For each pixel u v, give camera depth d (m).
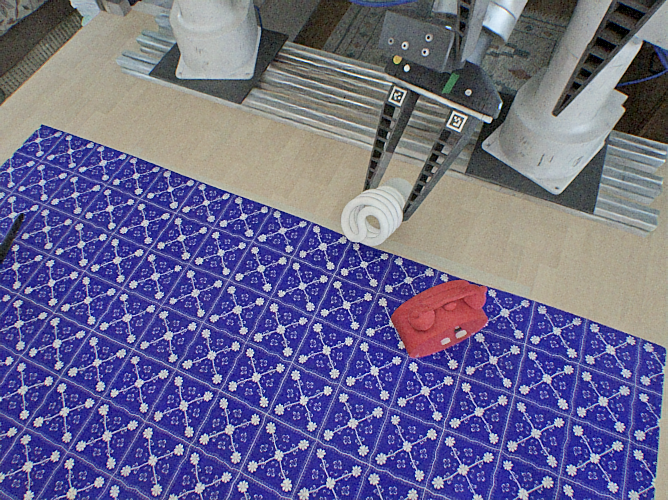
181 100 0.779
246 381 0.549
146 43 0.813
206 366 0.559
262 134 0.737
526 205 0.658
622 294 0.589
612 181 0.643
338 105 0.746
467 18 0.334
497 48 2.093
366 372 0.550
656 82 1.643
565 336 0.564
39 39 1.587
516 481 0.490
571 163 0.603
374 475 0.497
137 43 0.854
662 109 1.530
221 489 0.495
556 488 0.486
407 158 0.691
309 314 0.587
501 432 0.513
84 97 0.790
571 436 0.509
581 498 0.481
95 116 0.767
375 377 0.547
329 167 0.701
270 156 0.715
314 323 0.581
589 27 0.469
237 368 0.557
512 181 0.634
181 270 0.623
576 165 0.613
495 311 0.582
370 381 0.545
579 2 0.473
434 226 0.646
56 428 0.530
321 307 0.591
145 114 0.766
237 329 0.580
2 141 0.746
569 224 0.641
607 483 0.487
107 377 0.556
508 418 0.520
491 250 0.625
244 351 0.566
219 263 0.626
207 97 0.770
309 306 0.592
